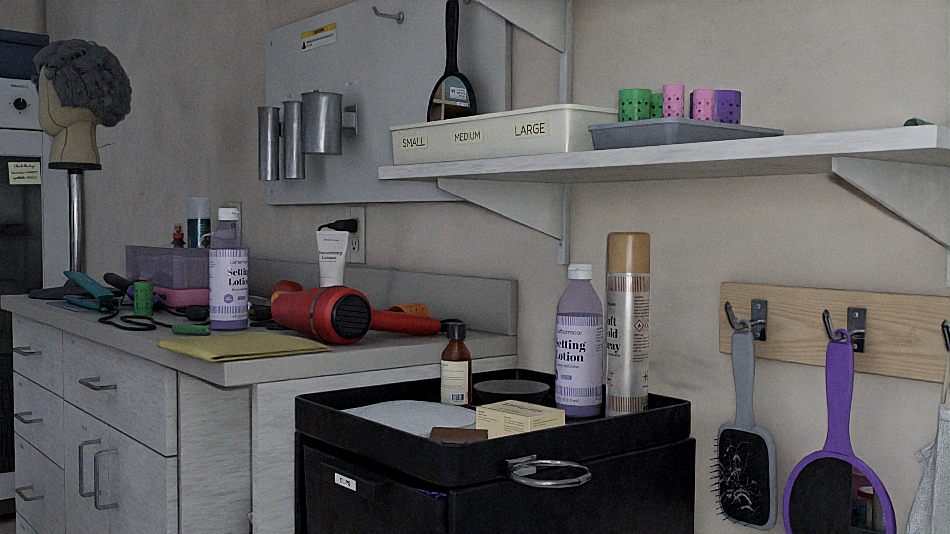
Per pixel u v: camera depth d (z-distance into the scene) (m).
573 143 1.030
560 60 1.385
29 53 3.213
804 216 1.088
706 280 1.201
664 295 1.256
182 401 1.428
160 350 1.363
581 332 1.199
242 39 2.274
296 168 1.916
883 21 1.008
